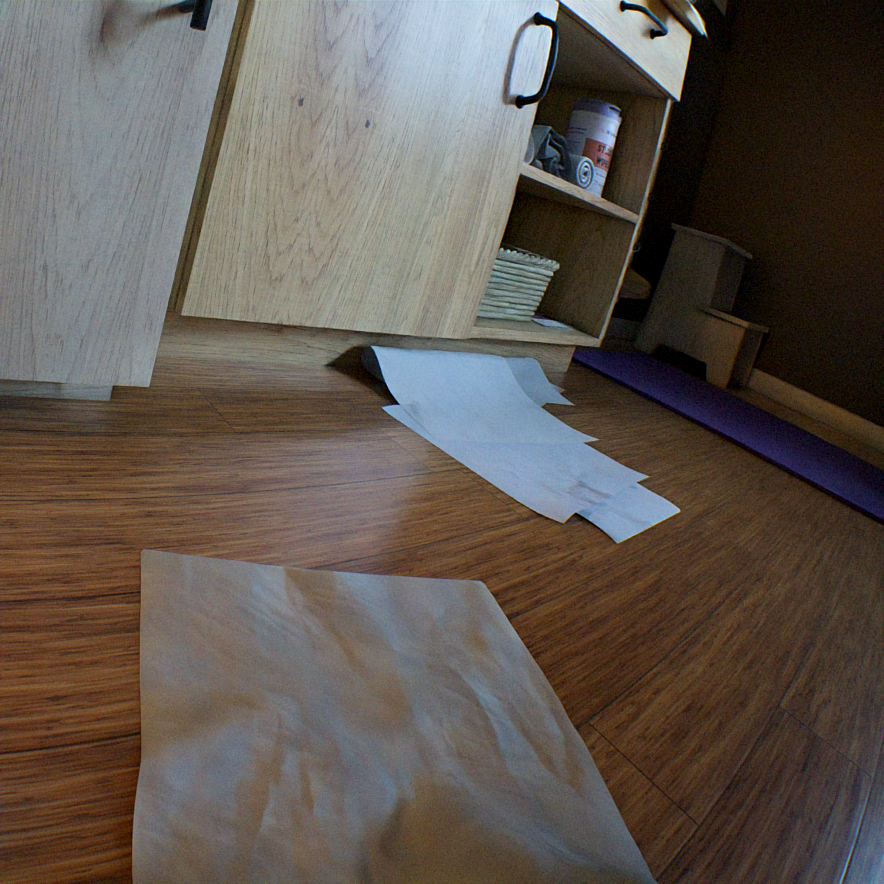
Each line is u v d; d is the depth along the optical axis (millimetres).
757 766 224
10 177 431
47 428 522
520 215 1312
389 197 727
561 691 306
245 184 644
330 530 462
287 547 430
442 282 812
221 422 615
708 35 1590
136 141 460
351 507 503
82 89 431
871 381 1174
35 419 532
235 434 596
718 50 1646
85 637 305
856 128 1244
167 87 456
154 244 493
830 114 1326
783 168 1493
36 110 423
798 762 219
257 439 595
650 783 227
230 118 613
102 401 600
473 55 713
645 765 240
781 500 666
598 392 1063
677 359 1730
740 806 198
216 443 569
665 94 958
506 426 770
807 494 705
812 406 1338
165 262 502
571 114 1191
